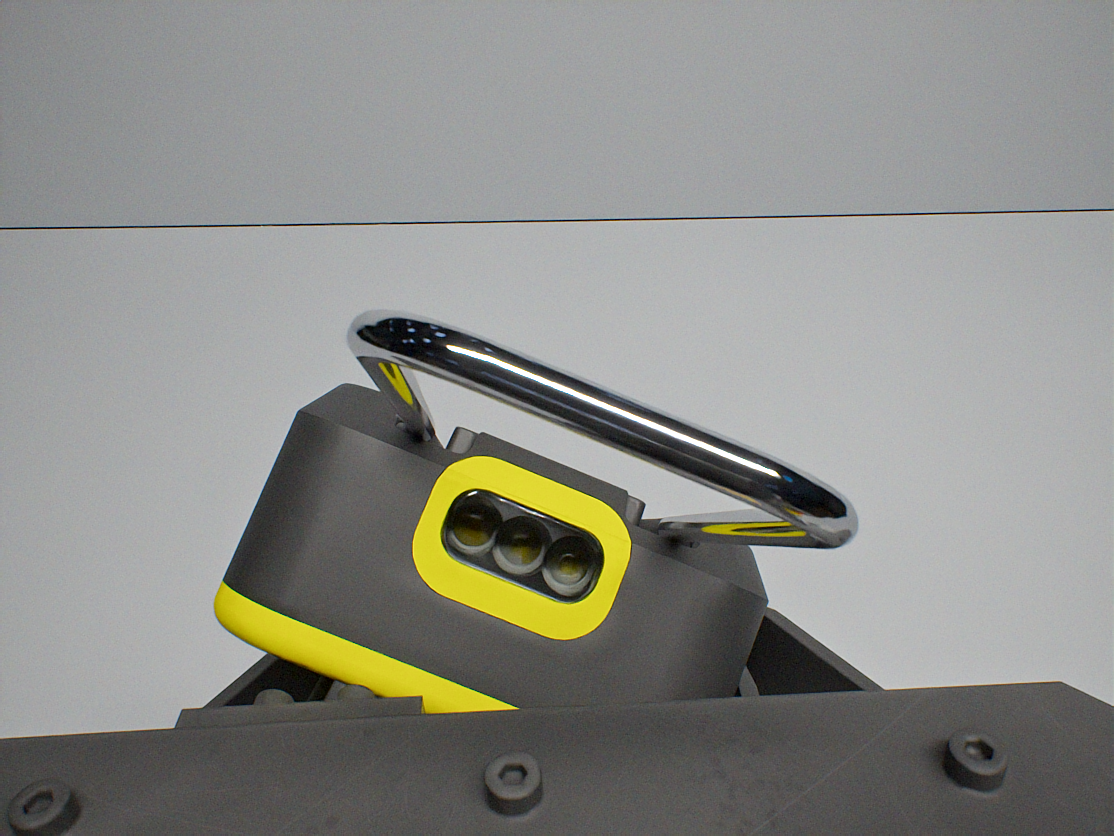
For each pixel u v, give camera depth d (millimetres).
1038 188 783
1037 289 744
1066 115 729
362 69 669
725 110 710
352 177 740
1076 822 74
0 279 728
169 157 719
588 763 80
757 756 80
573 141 724
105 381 668
